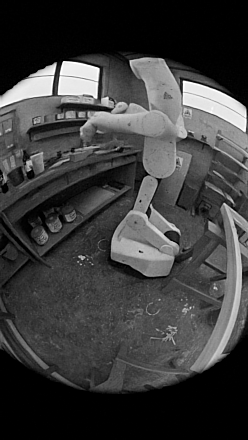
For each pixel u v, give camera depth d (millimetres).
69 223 1134
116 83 673
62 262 1033
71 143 1077
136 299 816
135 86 822
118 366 195
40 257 798
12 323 316
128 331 588
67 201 1424
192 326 519
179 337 465
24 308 553
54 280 876
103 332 574
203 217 1672
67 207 1087
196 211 1784
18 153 583
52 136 810
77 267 1015
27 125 473
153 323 631
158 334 539
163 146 346
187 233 1386
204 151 1144
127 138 1866
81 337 507
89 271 998
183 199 1685
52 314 617
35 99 283
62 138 931
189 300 745
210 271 940
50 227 954
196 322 539
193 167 1474
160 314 691
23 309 540
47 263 905
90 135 411
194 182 1630
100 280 941
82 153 701
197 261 552
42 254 847
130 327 618
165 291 823
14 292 634
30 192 529
